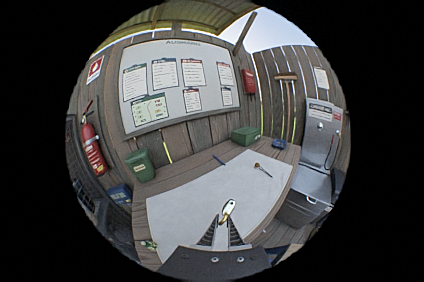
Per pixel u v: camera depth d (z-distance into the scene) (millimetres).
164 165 532
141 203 227
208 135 663
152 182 357
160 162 514
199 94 531
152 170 375
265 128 1062
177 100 473
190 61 431
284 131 818
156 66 339
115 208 269
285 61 429
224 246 95
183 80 453
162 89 409
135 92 326
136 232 95
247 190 263
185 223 175
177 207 233
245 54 684
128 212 377
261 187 255
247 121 883
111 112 276
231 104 690
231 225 88
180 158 585
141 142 426
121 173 364
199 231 149
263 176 300
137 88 326
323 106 226
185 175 400
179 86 455
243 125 858
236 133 610
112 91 242
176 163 510
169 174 416
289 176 242
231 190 281
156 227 144
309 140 462
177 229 152
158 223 161
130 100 324
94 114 183
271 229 400
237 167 396
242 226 144
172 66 389
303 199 271
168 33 265
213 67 528
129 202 320
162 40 271
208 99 576
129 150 388
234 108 704
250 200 221
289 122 692
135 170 309
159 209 217
